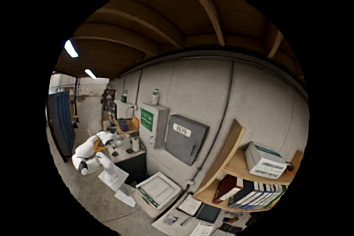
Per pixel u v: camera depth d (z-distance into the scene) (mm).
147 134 811
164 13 214
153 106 745
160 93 842
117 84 2402
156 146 781
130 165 956
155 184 664
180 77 671
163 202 425
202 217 275
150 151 1089
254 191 114
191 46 548
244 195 156
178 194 686
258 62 253
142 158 1159
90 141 316
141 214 403
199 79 570
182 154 605
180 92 686
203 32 404
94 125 2291
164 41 658
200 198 320
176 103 722
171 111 764
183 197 609
